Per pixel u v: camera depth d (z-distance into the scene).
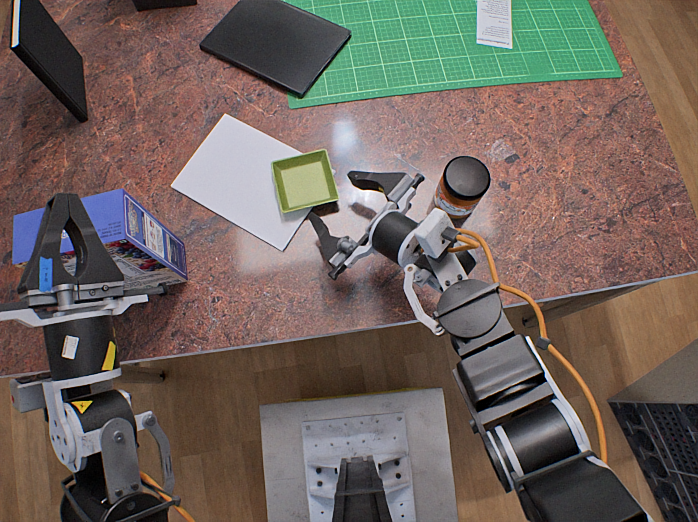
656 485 1.197
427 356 1.365
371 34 0.761
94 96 0.743
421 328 1.388
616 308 1.392
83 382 0.328
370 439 0.854
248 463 1.292
